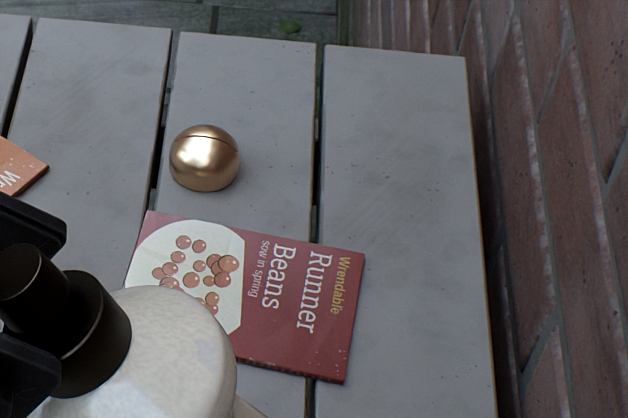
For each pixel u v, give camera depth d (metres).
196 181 0.730
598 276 0.548
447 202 0.726
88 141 0.766
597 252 0.553
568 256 0.595
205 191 0.735
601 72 0.571
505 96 0.760
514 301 0.690
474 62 0.870
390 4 1.363
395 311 0.675
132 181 0.743
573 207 0.596
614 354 0.517
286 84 0.797
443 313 0.673
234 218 0.722
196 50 0.820
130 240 0.712
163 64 0.812
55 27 0.839
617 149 0.544
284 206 0.727
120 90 0.796
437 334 0.664
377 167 0.746
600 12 0.581
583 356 0.557
